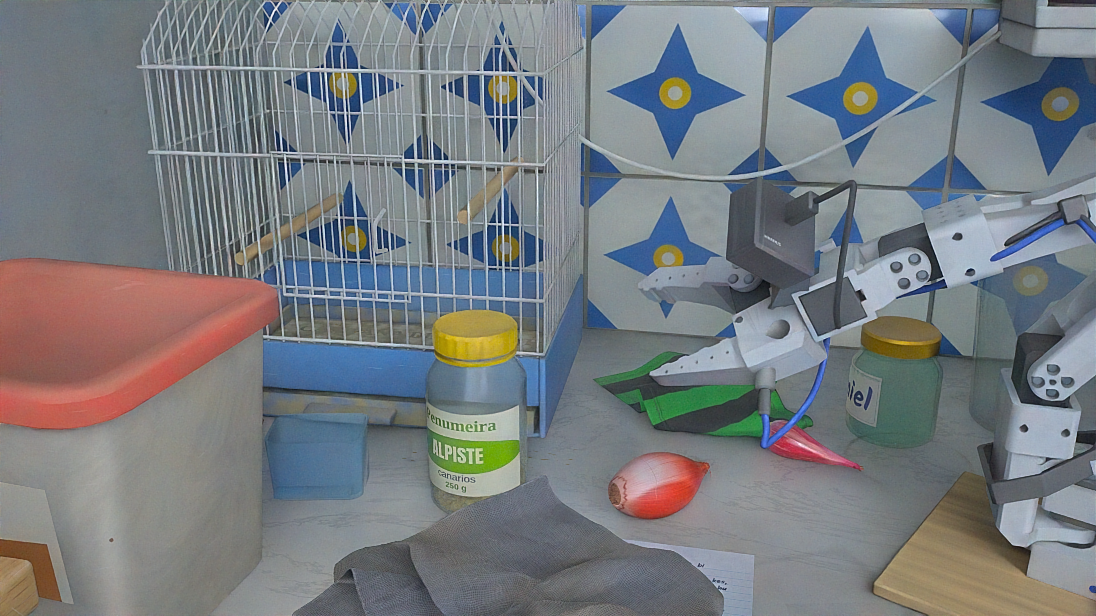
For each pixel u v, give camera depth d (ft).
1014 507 1.793
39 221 2.240
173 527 1.636
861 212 2.857
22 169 2.178
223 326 1.645
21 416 1.384
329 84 3.084
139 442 1.512
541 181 3.039
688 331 3.087
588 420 2.555
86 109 2.368
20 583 1.104
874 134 2.781
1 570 1.100
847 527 2.077
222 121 2.963
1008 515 1.801
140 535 1.552
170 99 2.462
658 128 2.907
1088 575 1.786
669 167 2.937
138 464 1.518
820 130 2.810
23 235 2.195
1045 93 2.652
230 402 1.743
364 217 3.083
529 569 1.924
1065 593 1.809
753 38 2.768
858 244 1.866
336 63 3.057
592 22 2.852
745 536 2.045
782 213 1.644
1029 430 1.728
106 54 2.425
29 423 1.384
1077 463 1.765
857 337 2.978
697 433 2.470
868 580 1.901
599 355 2.969
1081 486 1.784
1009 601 1.786
